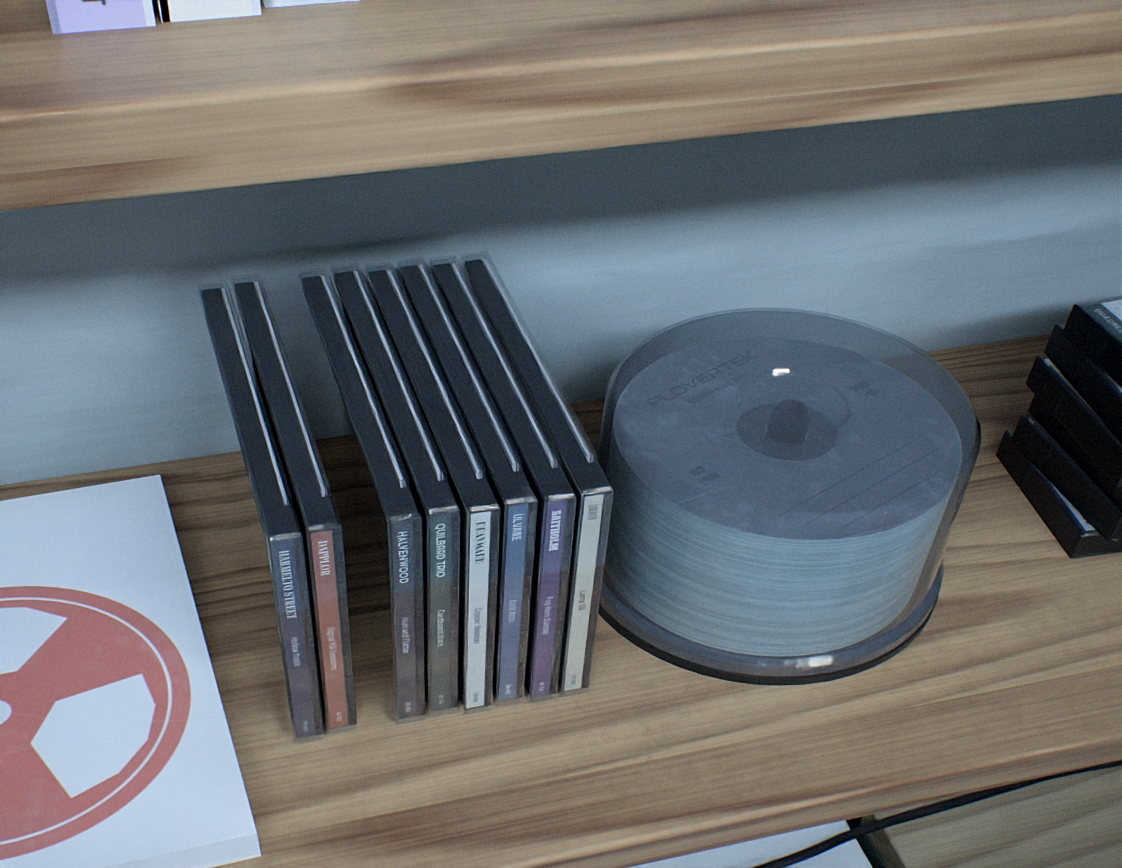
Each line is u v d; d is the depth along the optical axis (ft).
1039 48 0.965
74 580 1.843
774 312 2.214
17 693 1.706
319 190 1.837
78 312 1.876
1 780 1.615
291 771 1.702
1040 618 1.929
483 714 1.775
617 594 1.899
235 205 1.820
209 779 1.627
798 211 2.077
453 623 1.643
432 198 1.892
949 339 2.368
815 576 1.714
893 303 2.270
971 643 1.891
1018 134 2.080
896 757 1.750
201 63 0.860
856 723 1.786
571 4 0.940
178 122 0.838
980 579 1.979
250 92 0.839
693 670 1.835
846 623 1.804
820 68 0.930
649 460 1.756
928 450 1.789
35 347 1.899
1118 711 1.816
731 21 0.930
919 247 2.194
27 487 2.042
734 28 0.923
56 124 0.819
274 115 0.851
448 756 1.726
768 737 1.765
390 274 1.811
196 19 0.902
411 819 1.659
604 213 1.986
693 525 1.700
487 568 1.576
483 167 1.877
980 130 2.055
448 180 1.878
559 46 0.894
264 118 0.851
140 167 0.853
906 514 1.702
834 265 2.175
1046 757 1.775
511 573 1.598
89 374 1.955
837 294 2.222
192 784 1.621
